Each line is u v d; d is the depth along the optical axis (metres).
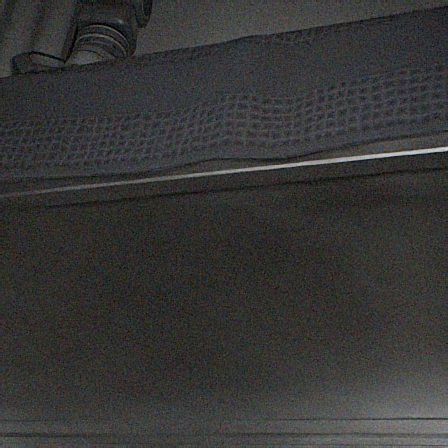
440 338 0.908
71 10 1.717
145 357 1.041
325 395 1.053
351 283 0.849
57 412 1.217
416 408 1.046
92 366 1.082
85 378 1.113
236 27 1.615
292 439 1.122
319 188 0.739
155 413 1.171
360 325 0.910
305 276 0.850
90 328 1.002
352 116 0.579
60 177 0.645
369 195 0.736
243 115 0.606
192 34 1.640
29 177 0.654
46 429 1.238
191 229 0.814
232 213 0.785
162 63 0.666
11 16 1.572
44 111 0.680
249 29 1.609
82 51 1.039
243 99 0.611
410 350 0.937
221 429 1.148
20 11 1.593
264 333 0.953
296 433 1.112
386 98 0.577
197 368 1.045
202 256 0.848
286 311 0.909
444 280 0.822
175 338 0.992
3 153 0.674
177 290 0.906
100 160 0.636
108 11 1.094
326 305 0.888
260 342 0.970
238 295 0.897
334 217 0.768
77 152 0.647
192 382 1.078
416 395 1.019
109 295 0.935
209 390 1.089
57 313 0.984
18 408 1.226
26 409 1.224
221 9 1.646
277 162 0.647
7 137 0.682
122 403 1.160
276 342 0.965
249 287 0.881
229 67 0.629
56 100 0.680
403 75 0.580
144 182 0.684
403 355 0.948
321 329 0.928
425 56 0.582
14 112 0.693
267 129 0.600
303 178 0.652
